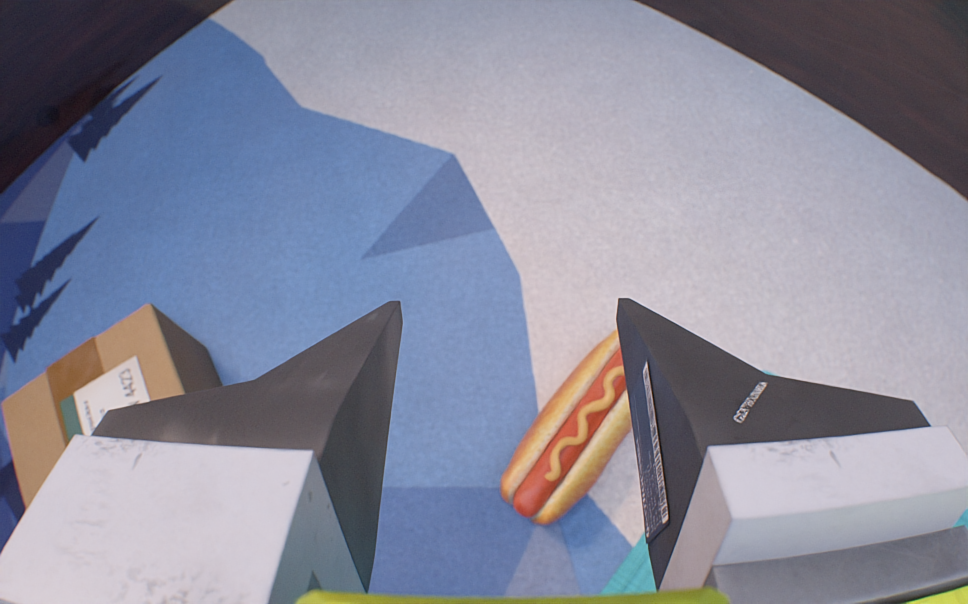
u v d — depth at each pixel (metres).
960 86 0.420
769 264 0.469
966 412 0.404
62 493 0.060
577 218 0.492
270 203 0.509
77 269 0.487
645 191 0.503
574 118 0.542
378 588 0.370
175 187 0.523
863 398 0.077
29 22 0.454
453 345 0.446
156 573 0.053
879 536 0.063
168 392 0.339
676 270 0.468
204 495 0.062
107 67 0.570
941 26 0.394
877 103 0.504
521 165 0.518
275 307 0.464
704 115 0.542
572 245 0.481
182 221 0.505
